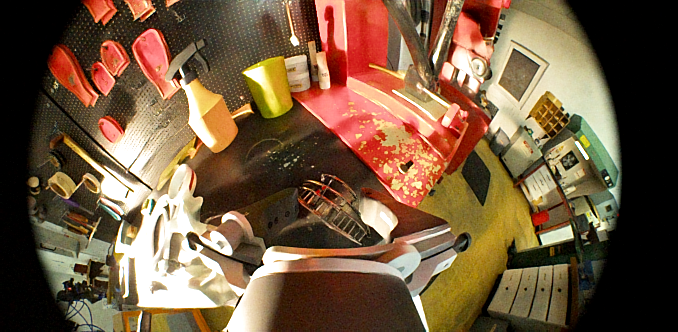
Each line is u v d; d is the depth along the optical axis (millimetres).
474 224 680
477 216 706
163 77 87
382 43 229
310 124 249
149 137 142
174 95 153
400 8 57
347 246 137
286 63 248
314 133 234
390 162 180
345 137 211
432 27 270
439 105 208
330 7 137
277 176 195
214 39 128
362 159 190
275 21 180
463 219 755
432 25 256
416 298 100
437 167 167
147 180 185
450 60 455
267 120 275
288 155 213
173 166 230
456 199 882
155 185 226
